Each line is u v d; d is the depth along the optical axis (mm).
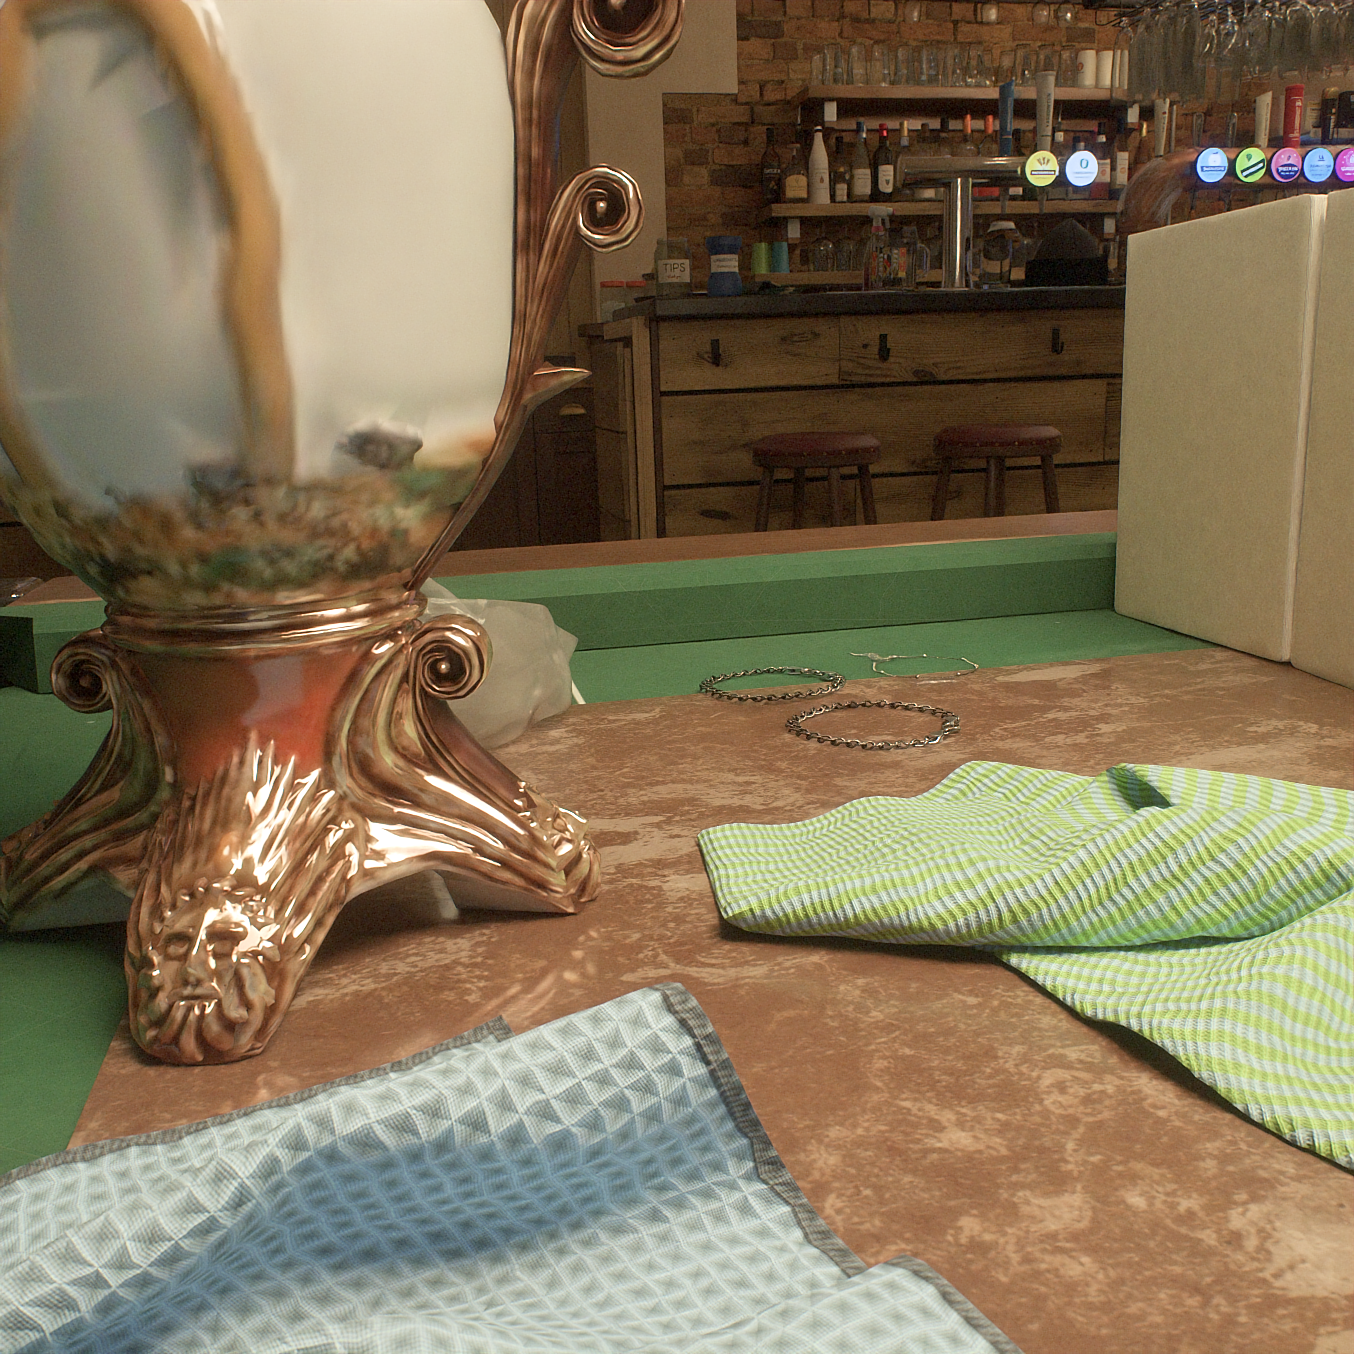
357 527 294
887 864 334
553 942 333
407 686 334
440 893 368
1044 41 5060
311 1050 284
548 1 297
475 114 285
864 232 5046
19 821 447
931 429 3428
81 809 338
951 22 4974
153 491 274
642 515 3315
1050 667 606
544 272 313
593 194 310
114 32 239
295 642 305
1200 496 643
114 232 249
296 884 299
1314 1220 216
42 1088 275
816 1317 178
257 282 254
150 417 263
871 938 321
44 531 292
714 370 3270
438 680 338
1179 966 298
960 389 3420
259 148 249
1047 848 330
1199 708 527
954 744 491
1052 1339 193
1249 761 458
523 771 477
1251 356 595
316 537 290
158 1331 192
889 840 356
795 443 2903
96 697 337
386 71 261
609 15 302
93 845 334
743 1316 195
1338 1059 258
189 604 299
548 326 320
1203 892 304
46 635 623
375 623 317
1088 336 3461
